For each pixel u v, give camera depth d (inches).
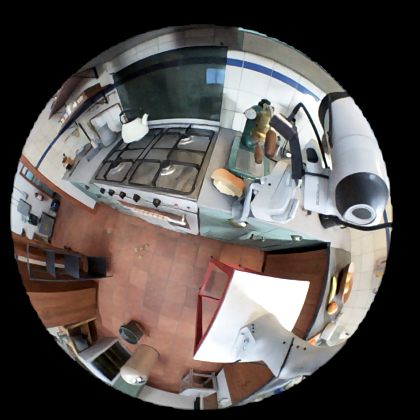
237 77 8.59
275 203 6.40
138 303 36.71
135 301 36.92
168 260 44.81
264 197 7.46
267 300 9.60
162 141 21.36
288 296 9.41
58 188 19.43
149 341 28.07
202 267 44.03
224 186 14.21
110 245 45.71
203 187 15.48
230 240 39.87
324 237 12.69
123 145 22.25
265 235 22.42
